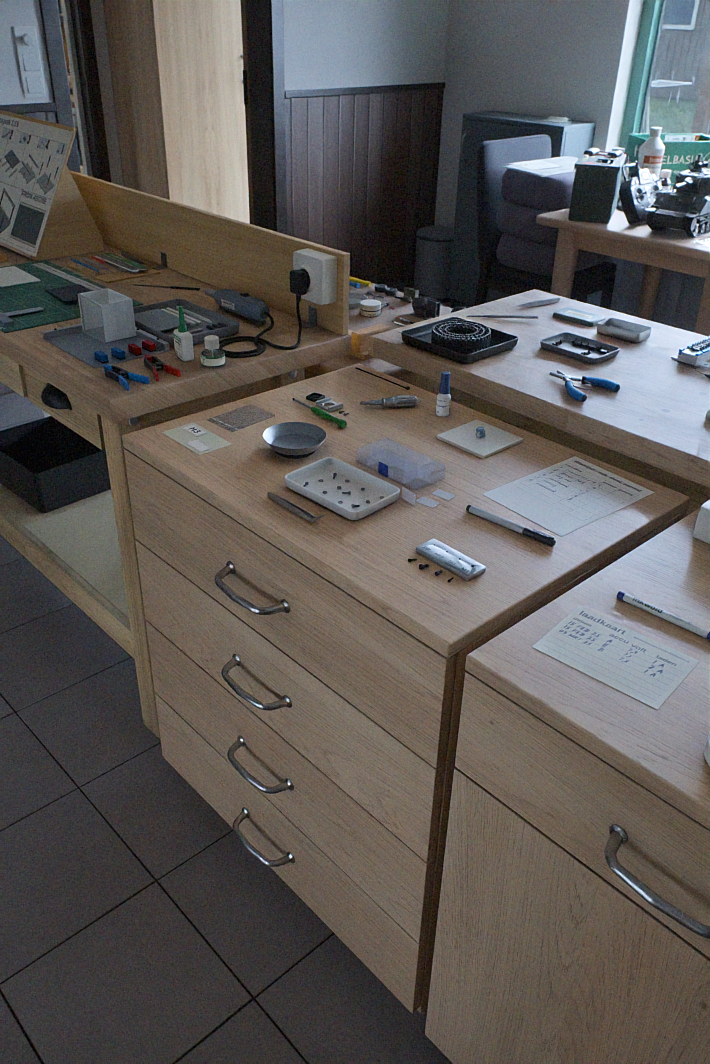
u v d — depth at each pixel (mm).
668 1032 926
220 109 5028
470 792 1042
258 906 1594
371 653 1097
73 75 5000
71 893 1609
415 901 1227
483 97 4406
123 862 1668
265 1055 1373
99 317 1699
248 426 1460
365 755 1193
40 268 2060
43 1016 1418
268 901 1603
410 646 1031
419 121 4538
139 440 1404
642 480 1325
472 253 4474
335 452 1383
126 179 5303
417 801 1135
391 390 1609
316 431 1404
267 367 1605
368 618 1076
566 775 906
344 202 4412
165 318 1740
